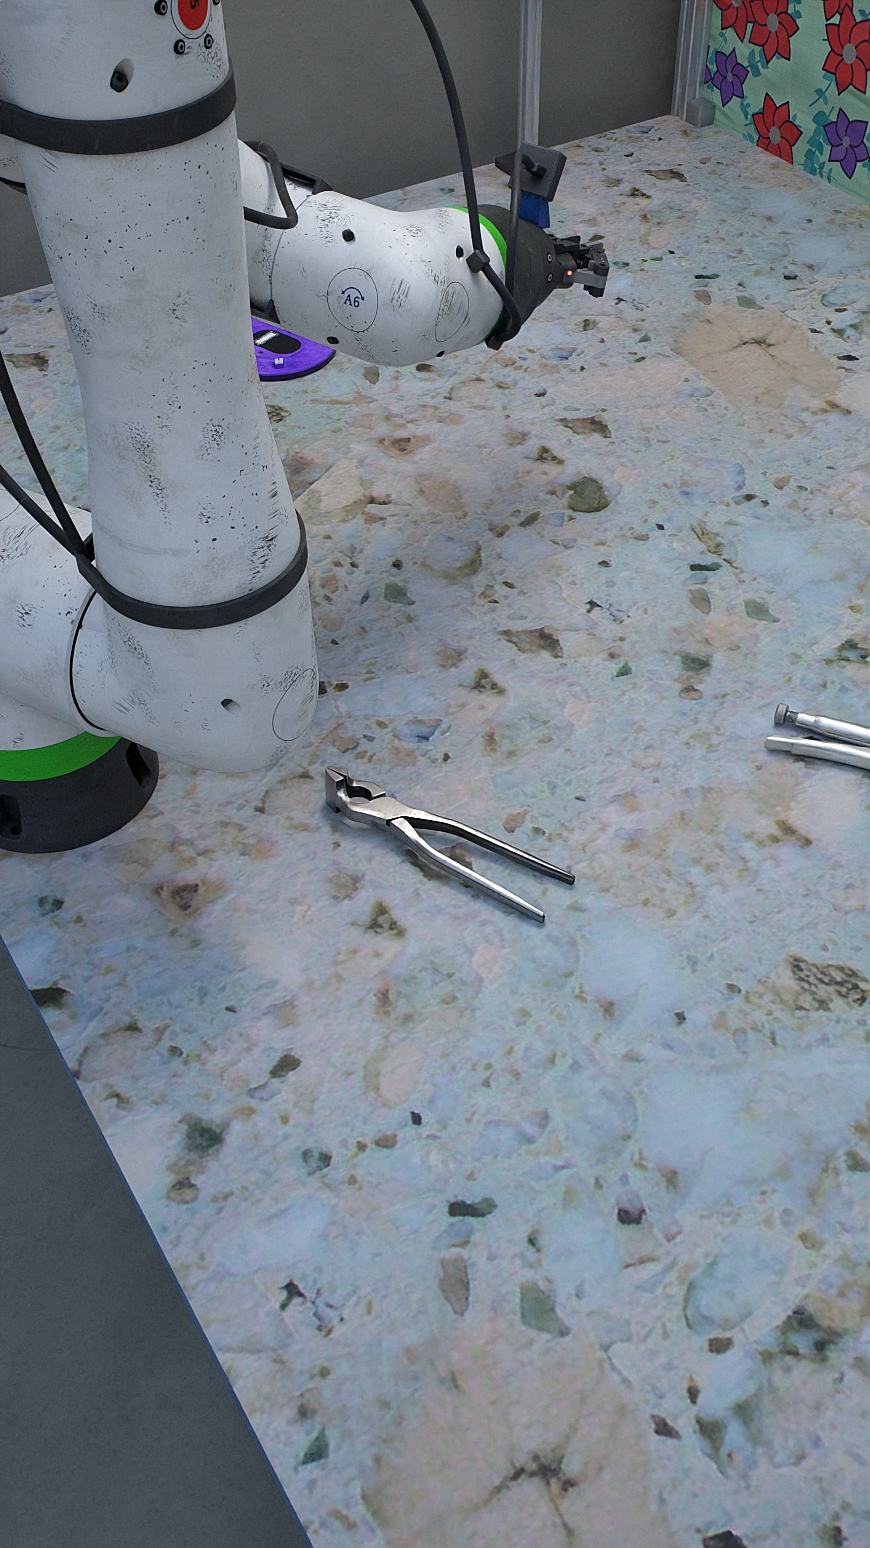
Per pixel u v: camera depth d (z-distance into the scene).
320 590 1.328
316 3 1.789
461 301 1.076
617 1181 0.911
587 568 1.344
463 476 1.451
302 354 1.603
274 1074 0.970
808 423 1.506
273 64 1.806
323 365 1.598
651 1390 0.821
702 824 1.120
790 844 1.104
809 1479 0.788
